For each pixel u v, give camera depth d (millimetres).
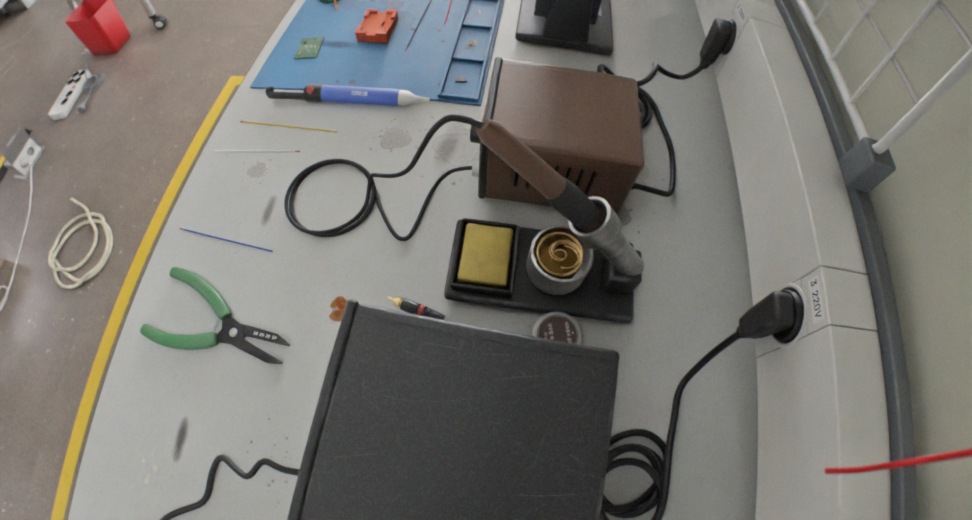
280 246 425
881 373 211
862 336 221
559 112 379
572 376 254
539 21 553
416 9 583
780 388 262
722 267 424
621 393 371
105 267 1222
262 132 487
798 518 209
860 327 224
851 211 260
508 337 264
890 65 263
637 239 435
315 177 460
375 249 425
